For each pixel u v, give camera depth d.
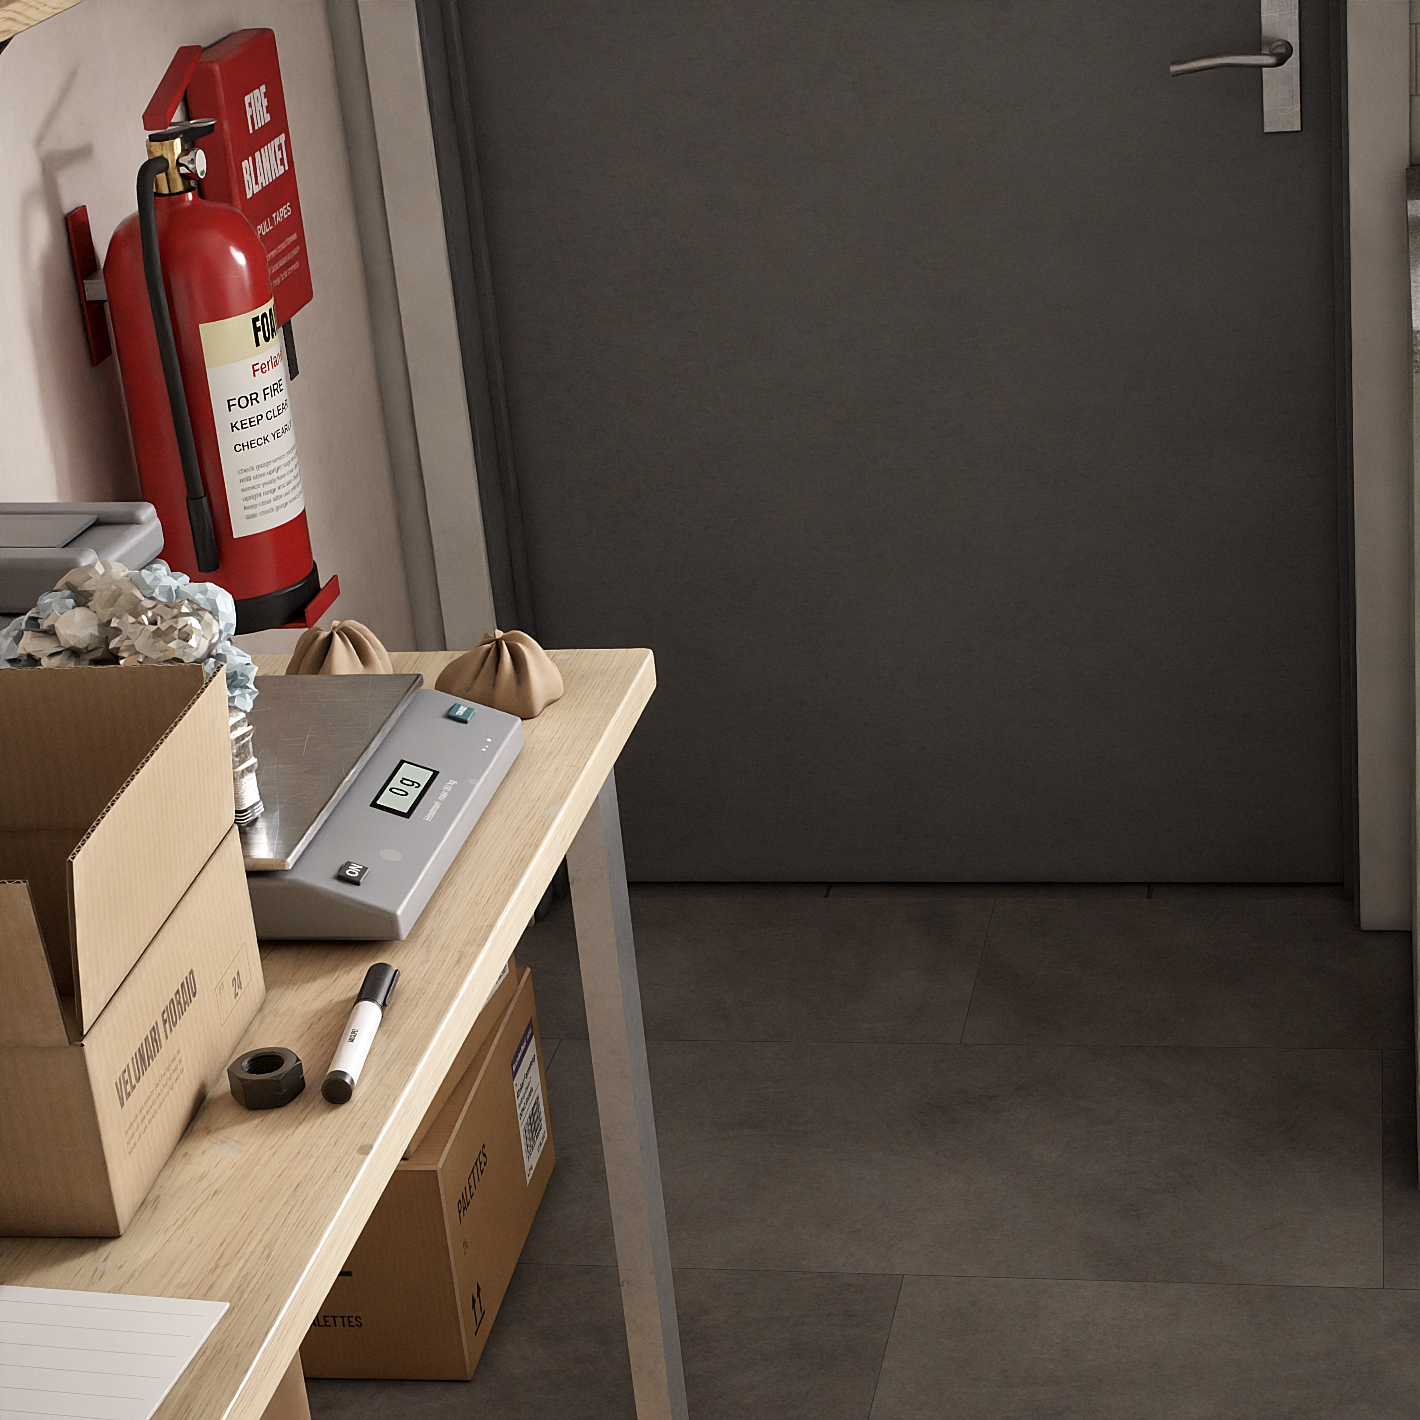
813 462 3.640
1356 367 3.354
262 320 2.745
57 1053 1.527
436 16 3.462
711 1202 3.203
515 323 3.644
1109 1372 2.862
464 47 3.523
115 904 1.555
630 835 3.887
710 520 3.696
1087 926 3.698
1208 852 3.741
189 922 1.673
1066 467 3.582
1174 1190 3.140
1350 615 3.483
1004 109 3.430
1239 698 3.654
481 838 1.977
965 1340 2.932
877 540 3.664
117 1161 1.562
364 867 1.860
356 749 1.978
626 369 3.640
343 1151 1.626
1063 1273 3.020
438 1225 2.879
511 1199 3.111
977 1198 3.161
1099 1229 3.087
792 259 3.547
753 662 3.759
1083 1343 2.909
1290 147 3.385
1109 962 3.608
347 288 3.492
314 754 1.977
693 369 3.624
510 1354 2.983
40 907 1.795
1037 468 3.589
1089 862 3.777
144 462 2.780
